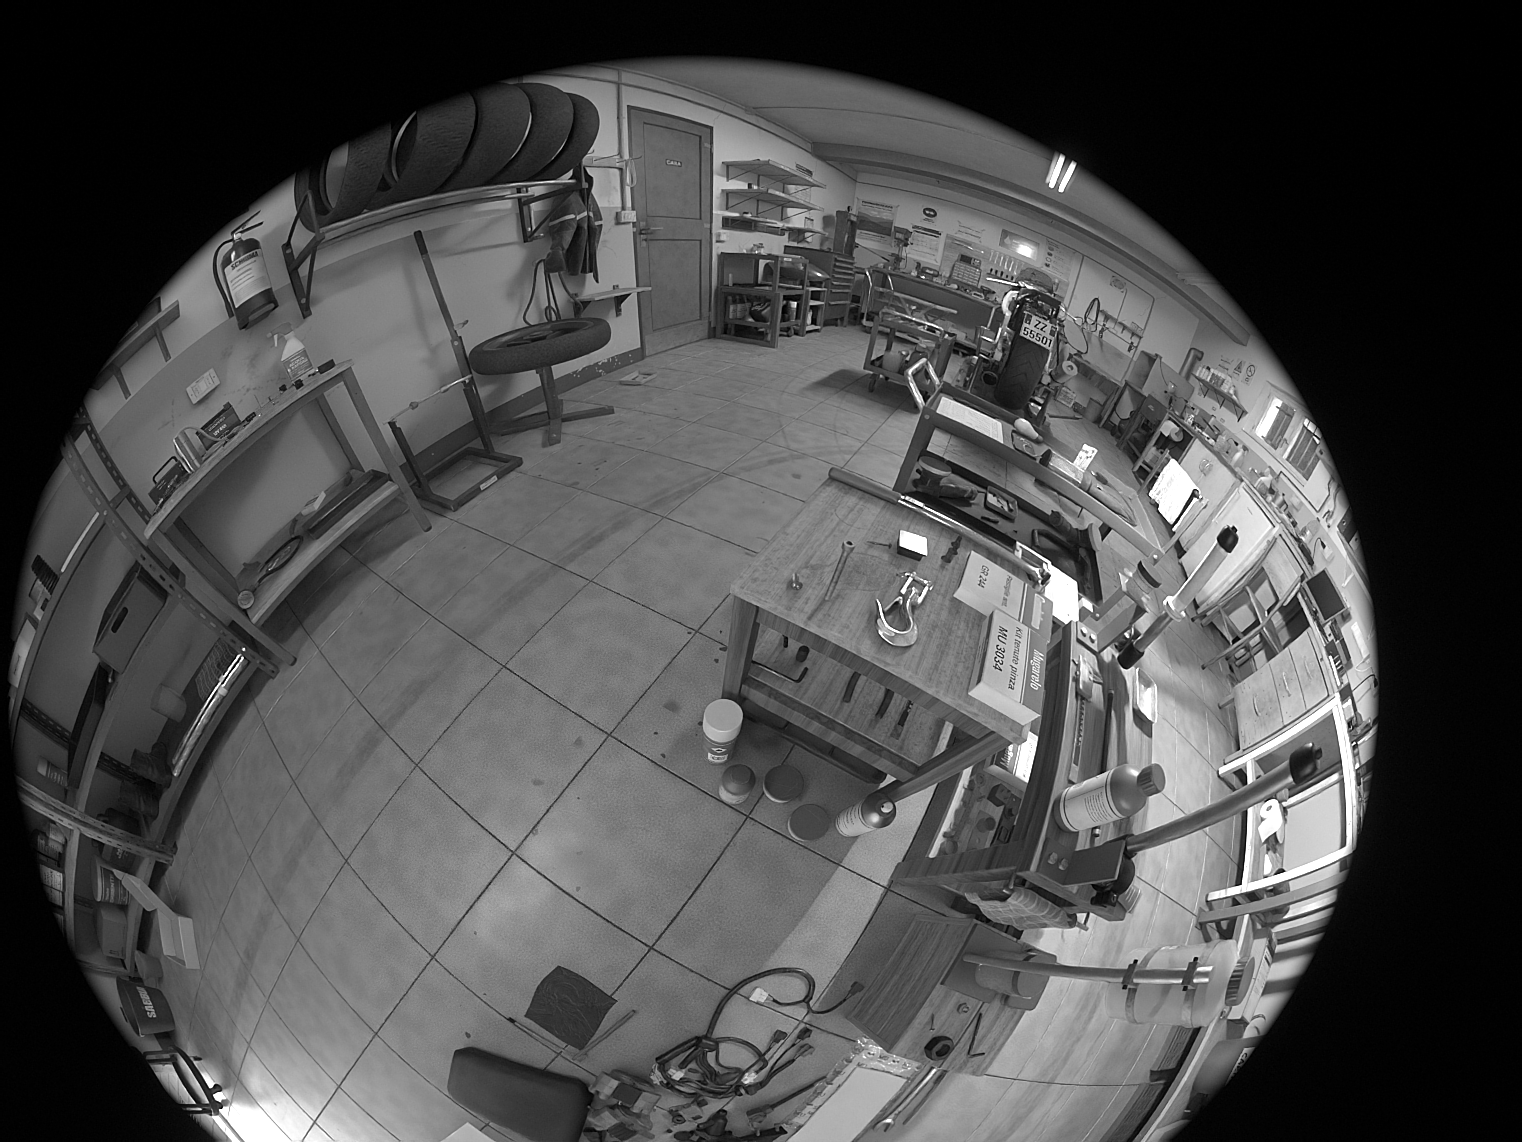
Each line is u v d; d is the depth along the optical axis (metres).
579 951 0.674
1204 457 0.938
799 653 0.678
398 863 0.736
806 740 0.881
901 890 0.722
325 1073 0.398
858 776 0.824
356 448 1.117
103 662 0.391
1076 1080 0.358
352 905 0.673
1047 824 0.364
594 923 0.704
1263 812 0.421
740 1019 0.607
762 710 0.915
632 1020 0.605
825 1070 0.534
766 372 1.959
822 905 0.717
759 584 0.472
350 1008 0.535
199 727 0.717
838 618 0.450
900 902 0.709
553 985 0.634
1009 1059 0.470
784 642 0.709
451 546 1.204
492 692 0.943
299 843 0.728
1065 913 0.347
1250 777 0.534
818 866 0.756
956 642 0.436
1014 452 0.708
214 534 0.743
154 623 0.468
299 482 0.980
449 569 1.151
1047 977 0.340
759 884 0.743
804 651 0.671
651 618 1.040
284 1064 0.360
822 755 0.820
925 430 0.816
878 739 0.632
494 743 0.882
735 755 0.871
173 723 0.746
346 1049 0.465
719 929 0.701
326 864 0.713
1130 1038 0.369
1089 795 0.313
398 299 0.763
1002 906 0.417
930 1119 0.419
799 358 2.169
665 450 1.440
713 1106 0.500
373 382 0.976
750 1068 0.536
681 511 1.244
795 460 1.412
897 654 0.428
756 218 1.412
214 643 0.896
